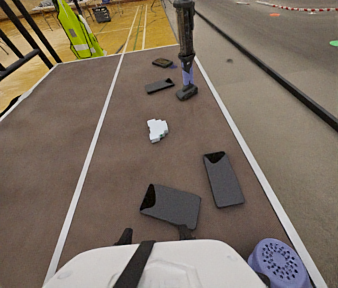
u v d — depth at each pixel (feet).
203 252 0.272
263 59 8.000
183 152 1.491
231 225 1.039
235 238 0.988
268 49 8.805
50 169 1.505
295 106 5.308
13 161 1.624
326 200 3.232
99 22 19.152
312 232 2.887
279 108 5.317
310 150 4.079
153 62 2.946
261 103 5.593
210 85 2.269
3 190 1.395
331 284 2.417
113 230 1.087
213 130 1.651
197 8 19.689
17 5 2.909
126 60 3.282
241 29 11.867
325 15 12.251
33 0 29.314
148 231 1.062
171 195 1.169
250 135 4.624
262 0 19.145
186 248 0.284
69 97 2.435
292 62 7.478
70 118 2.049
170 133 1.682
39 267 0.983
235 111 5.431
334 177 3.540
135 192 1.262
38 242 1.081
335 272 2.503
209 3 21.404
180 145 1.554
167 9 21.363
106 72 2.956
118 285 0.173
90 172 1.437
